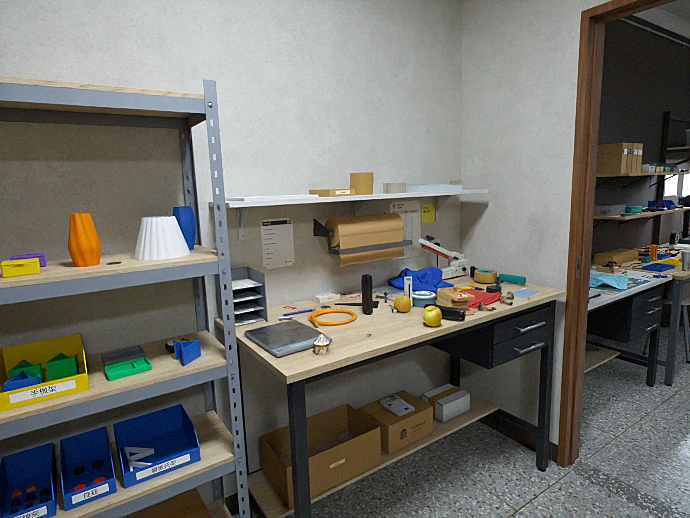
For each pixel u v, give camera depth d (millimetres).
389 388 2263
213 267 1297
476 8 2167
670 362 2791
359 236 1818
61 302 1389
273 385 1867
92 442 1416
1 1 1221
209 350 1442
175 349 1366
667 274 2737
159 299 1558
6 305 1309
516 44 2009
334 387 2056
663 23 3500
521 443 2253
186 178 1562
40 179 1320
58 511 1189
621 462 2083
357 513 1818
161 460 1323
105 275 1136
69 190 1365
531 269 2083
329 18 1811
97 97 1080
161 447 1464
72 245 1175
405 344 1371
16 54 1253
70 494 1190
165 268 1220
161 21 1456
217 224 1286
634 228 3682
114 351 1416
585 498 1858
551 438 2101
